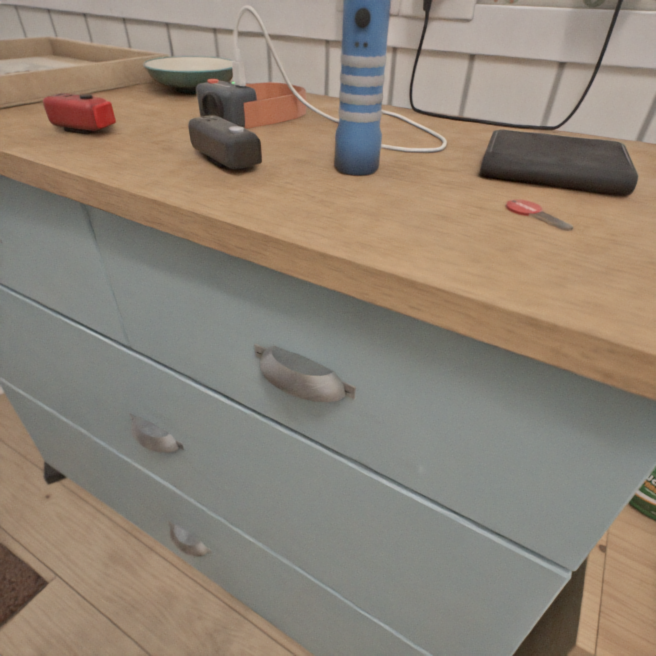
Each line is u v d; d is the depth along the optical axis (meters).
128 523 1.040
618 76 0.462
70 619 0.888
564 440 0.281
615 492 0.282
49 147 0.406
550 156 0.364
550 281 0.248
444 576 0.433
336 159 0.373
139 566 0.967
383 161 0.402
